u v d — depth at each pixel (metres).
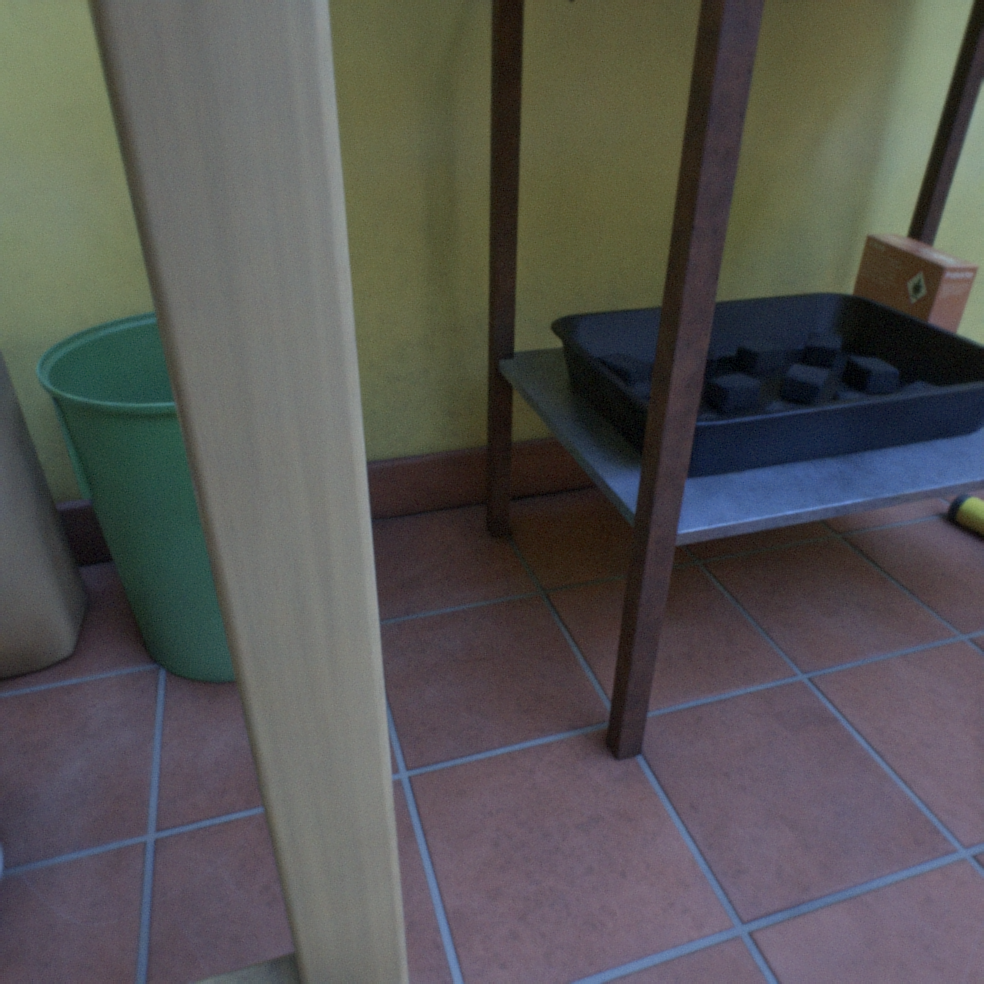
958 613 0.844
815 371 0.752
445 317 0.893
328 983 0.303
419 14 0.733
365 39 0.730
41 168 0.703
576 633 0.807
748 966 0.520
